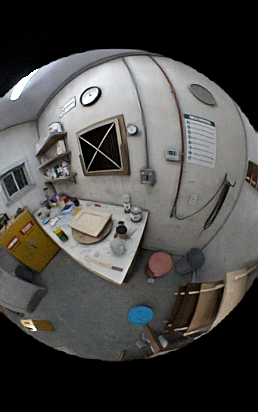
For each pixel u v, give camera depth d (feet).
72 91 0.946
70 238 2.363
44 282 2.630
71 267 3.853
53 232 2.615
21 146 2.206
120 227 2.066
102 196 3.565
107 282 3.152
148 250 4.363
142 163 2.133
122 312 1.725
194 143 1.135
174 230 2.878
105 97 1.143
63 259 4.277
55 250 4.457
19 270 2.103
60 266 3.824
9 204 2.384
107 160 2.435
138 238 2.124
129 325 1.038
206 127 0.663
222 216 1.471
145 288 2.629
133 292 2.570
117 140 1.951
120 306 2.015
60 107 1.536
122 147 1.949
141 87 0.662
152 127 1.421
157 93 0.671
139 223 2.550
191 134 1.041
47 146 2.790
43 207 4.500
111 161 2.384
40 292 1.735
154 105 0.981
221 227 1.598
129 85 0.689
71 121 1.966
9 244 1.668
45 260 3.633
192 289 0.974
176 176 1.880
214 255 1.493
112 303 2.176
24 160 2.760
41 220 3.328
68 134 2.381
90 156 2.576
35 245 3.164
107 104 1.316
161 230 3.191
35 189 4.030
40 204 4.527
